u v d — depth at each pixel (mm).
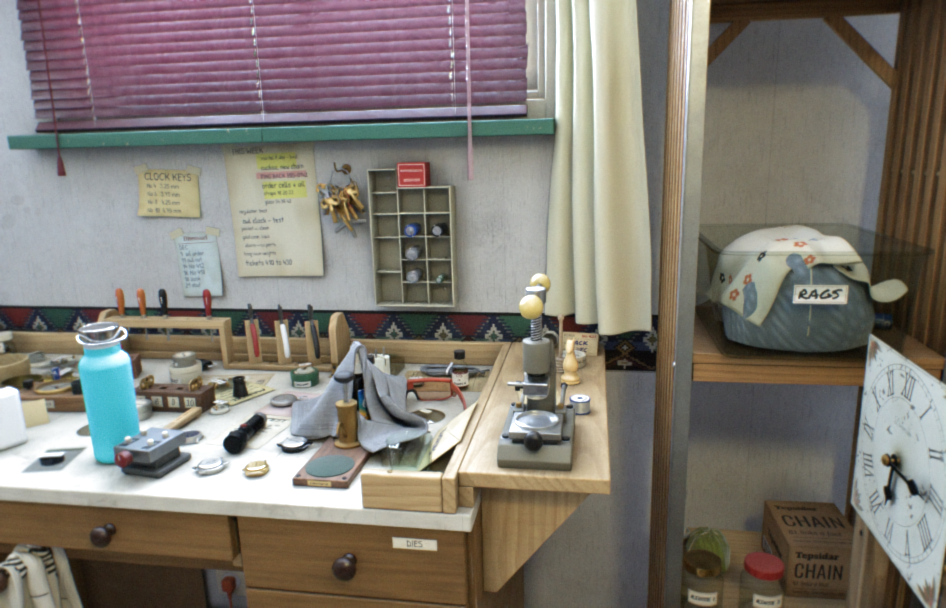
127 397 1063
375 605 960
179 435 1057
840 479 1469
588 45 1265
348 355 1128
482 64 1344
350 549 945
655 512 1322
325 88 1409
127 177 1574
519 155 1419
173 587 1808
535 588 1652
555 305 1454
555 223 1405
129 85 1471
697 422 1491
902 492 753
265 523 958
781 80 1306
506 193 1442
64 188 1607
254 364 1521
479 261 1485
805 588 1199
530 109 1383
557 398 1149
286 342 1470
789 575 1197
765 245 1033
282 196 1522
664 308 1223
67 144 1497
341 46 1383
